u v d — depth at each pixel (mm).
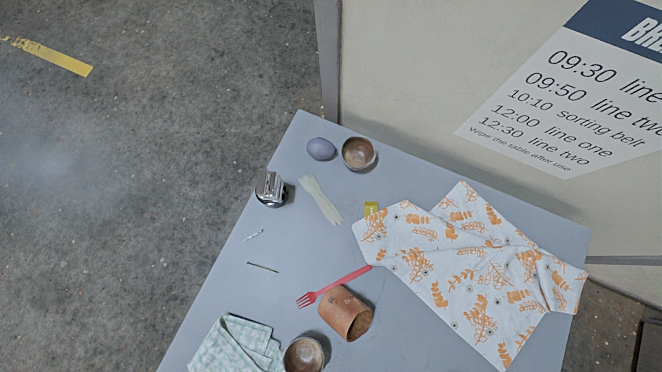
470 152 746
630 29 336
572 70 416
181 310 1326
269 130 1566
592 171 604
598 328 1289
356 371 614
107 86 1650
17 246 1410
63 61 1699
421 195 716
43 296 1346
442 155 827
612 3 321
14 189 1489
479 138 672
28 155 1540
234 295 657
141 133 1568
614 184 611
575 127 513
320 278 665
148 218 1442
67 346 1288
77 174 1508
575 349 1267
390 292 656
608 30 348
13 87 1656
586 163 588
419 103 649
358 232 684
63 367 1265
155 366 1264
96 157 1533
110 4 1812
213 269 672
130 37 1741
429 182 724
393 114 739
